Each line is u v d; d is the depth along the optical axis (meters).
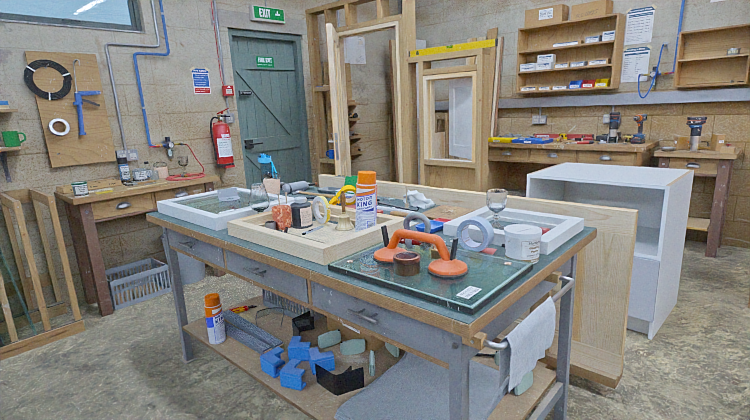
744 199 3.727
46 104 2.976
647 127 4.080
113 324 2.940
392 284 1.205
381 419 1.595
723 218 3.763
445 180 3.835
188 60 3.662
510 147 4.382
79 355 2.587
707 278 3.229
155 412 2.066
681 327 2.589
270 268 1.664
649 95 3.935
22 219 2.574
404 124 3.901
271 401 2.099
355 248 1.525
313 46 4.533
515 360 1.083
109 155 3.288
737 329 2.547
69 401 2.181
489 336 1.239
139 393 2.211
